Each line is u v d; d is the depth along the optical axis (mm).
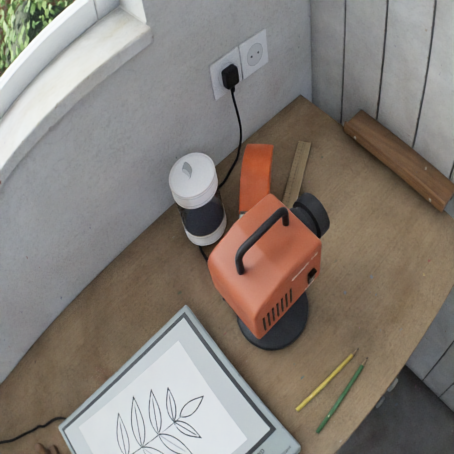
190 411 629
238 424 614
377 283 789
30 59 596
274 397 687
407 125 904
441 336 1213
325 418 650
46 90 591
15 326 687
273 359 727
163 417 624
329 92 1085
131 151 778
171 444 595
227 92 906
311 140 1012
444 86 745
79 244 777
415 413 1417
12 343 690
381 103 941
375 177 933
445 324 1162
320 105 1150
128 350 752
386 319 746
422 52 748
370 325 744
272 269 595
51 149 618
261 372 716
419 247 822
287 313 755
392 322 741
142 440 597
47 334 771
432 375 1389
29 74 613
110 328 780
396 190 908
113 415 622
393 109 917
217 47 813
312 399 679
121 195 813
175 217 922
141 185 845
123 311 801
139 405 636
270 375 711
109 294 825
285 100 1085
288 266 595
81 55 630
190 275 838
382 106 943
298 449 586
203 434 606
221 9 765
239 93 937
